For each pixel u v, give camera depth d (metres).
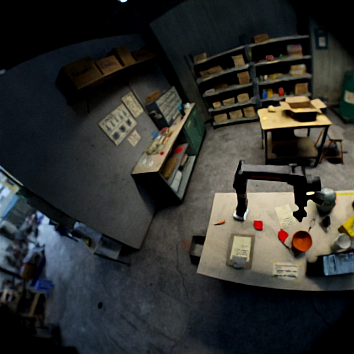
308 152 1.479
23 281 1.913
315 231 0.542
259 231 0.727
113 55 1.278
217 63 2.199
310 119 1.141
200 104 3.361
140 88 2.167
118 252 1.870
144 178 2.012
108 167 1.704
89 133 1.451
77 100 1.257
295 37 1.097
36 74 0.782
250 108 2.604
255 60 1.816
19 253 3.402
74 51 1.066
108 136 1.688
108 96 1.634
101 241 2.096
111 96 1.677
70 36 2.082
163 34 2.051
